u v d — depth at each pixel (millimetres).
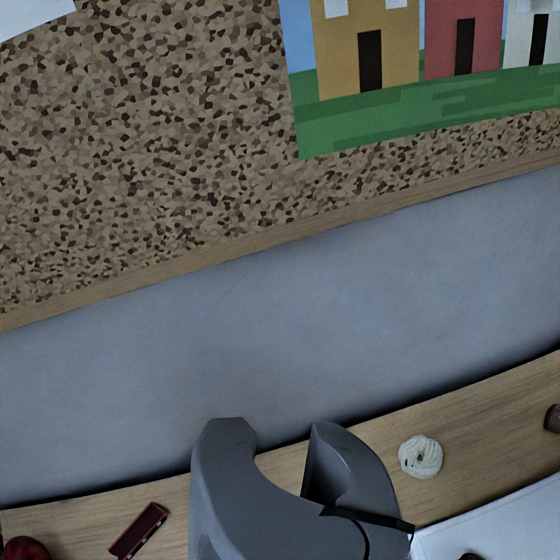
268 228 334
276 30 238
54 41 212
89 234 301
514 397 586
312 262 401
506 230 430
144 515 564
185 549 543
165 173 284
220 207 312
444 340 540
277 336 461
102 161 268
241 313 426
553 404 555
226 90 256
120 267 327
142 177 282
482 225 417
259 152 290
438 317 503
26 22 199
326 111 279
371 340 503
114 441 535
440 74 275
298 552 161
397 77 272
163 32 225
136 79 239
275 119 276
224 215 317
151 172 282
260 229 333
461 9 246
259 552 159
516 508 491
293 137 288
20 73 217
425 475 546
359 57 258
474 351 578
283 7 229
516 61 277
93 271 323
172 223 312
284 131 283
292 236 346
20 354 397
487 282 481
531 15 254
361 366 535
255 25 233
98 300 346
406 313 484
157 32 224
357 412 615
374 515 180
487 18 252
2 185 260
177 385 481
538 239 452
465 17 250
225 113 266
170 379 471
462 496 530
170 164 281
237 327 438
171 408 509
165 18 220
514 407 579
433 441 565
